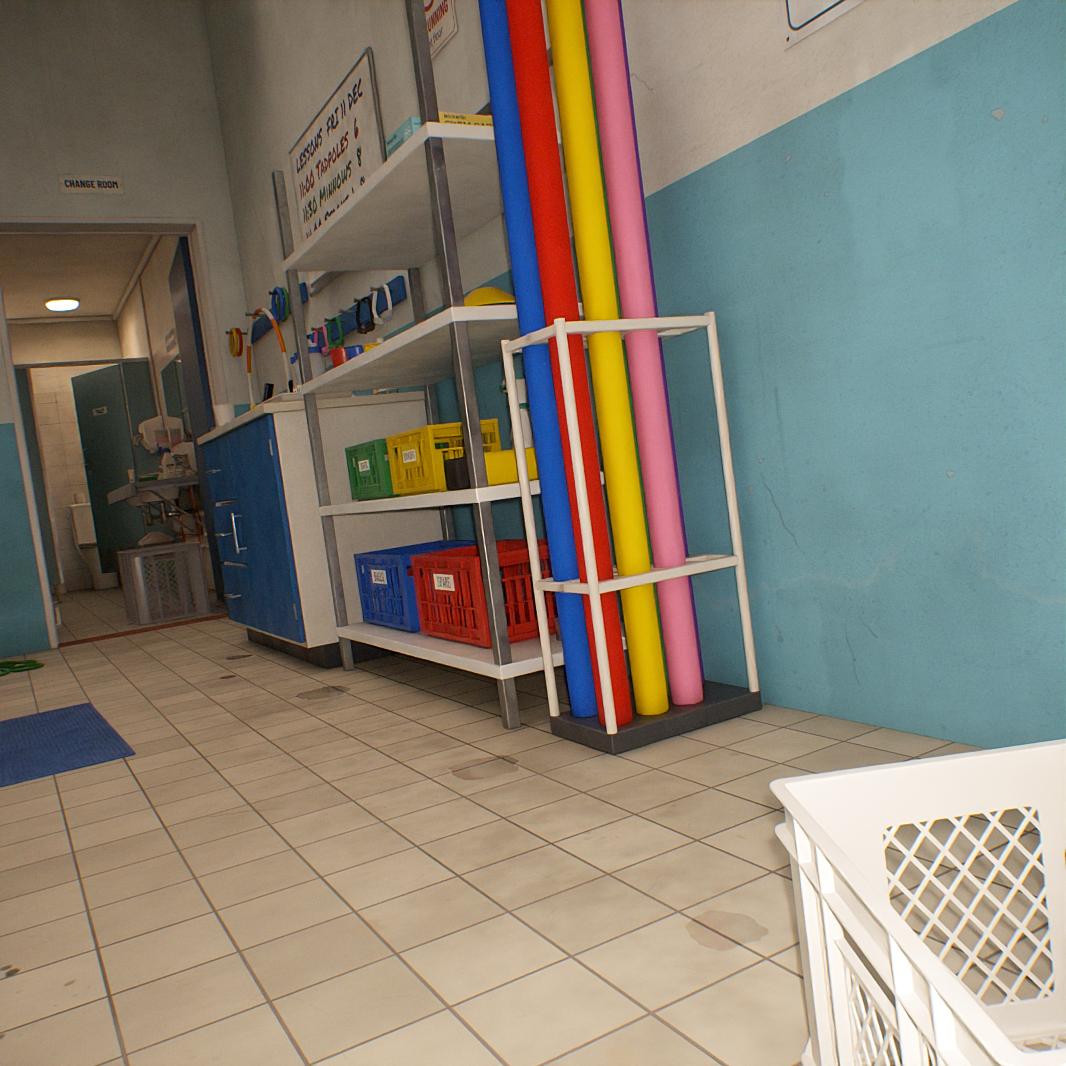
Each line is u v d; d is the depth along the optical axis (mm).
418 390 3330
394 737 2134
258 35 4304
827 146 1662
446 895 1275
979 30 1393
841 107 1625
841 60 1610
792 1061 838
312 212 3965
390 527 3215
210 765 2099
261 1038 986
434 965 1092
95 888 1461
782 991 948
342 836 1550
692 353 2052
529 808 1567
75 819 1829
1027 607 1462
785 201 1764
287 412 3051
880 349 1629
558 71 1814
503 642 2063
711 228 1944
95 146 4782
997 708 1532
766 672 1995
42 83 4667
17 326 9023
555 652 2129
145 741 2414
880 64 1546
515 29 1763
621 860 1314
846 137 1625
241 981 1112
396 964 1105
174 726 2546
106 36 4809
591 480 1809
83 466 9290
